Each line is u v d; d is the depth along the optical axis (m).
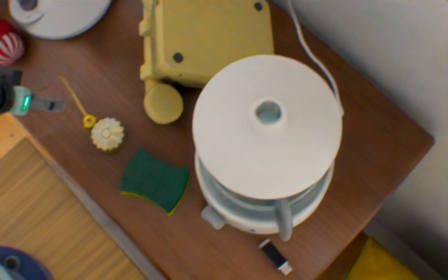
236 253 0.968
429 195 1.271
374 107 1.022
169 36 0.930
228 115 0.763
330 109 0.769
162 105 0.991
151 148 1.020
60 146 1.027
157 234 0.981
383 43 0.962
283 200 0.765
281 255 0.955
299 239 0.970
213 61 0.959
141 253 1.676
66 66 1.066
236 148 0.752
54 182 1.061
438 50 0.855
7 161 1.075
